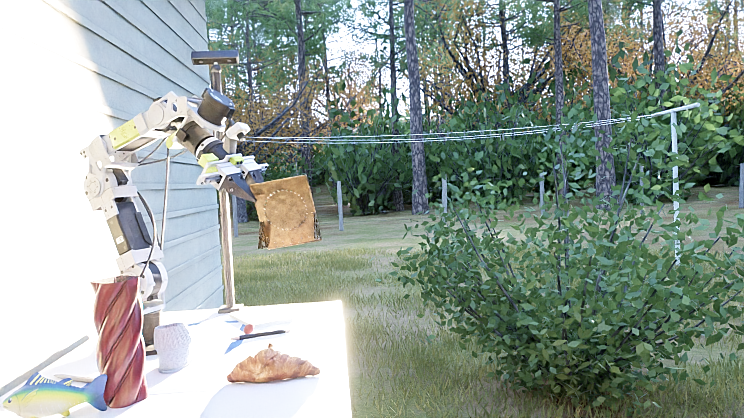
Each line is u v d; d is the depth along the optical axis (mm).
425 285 3089
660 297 2535
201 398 963
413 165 21697
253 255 10408
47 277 1376
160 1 2423
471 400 2934
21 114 1299
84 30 1657
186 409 918
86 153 1316
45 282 1365
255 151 23785
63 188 1464
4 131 1217
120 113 1882
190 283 2661
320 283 6960
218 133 1615
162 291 1326
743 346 2879
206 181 1119
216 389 1002
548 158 25130
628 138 18620
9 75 1247
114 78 1847
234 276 7533
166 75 2428
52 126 1439
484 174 20988
